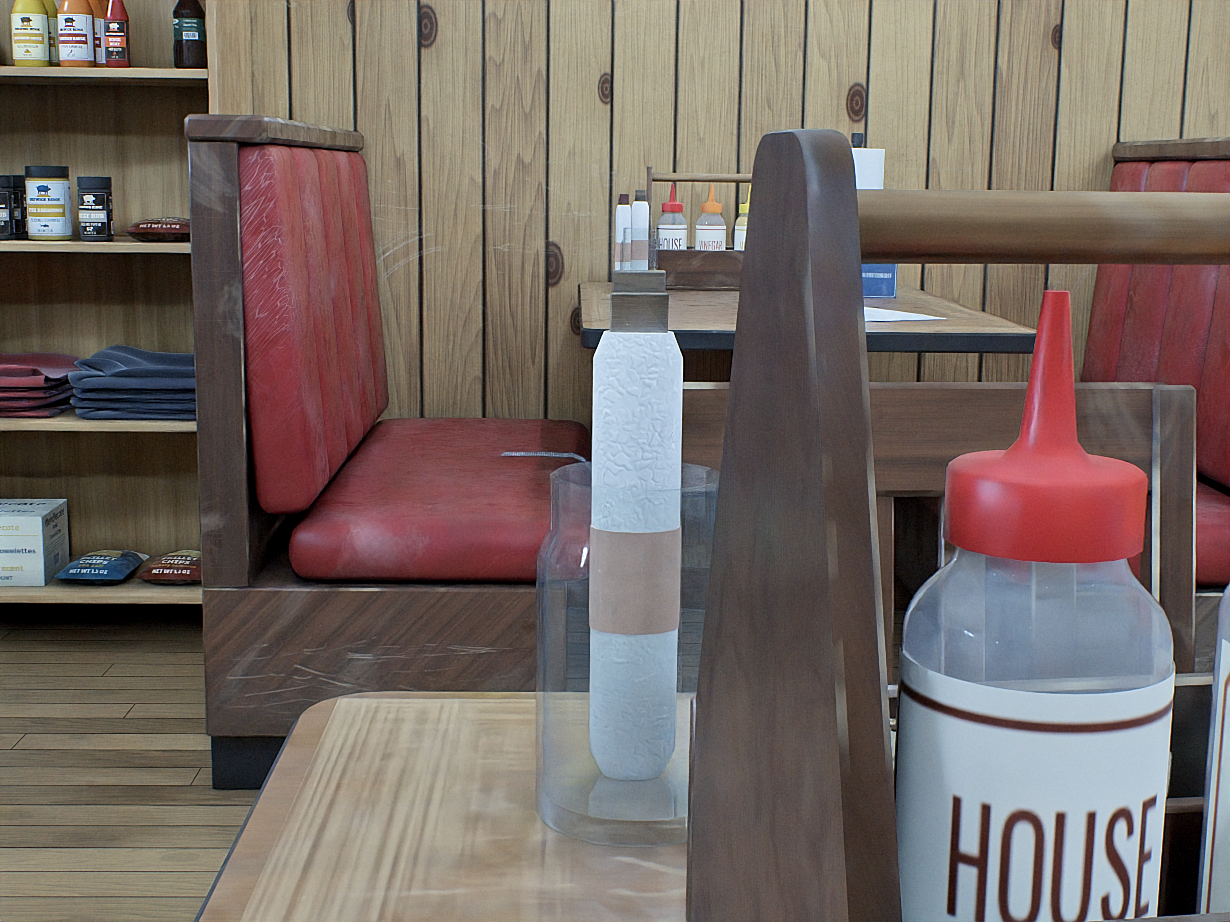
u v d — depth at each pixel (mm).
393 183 3601
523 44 3556
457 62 3559
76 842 2440
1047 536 360
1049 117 3611
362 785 659
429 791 654
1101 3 3570
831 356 369
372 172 3596
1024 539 361
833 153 377
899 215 397
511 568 2576
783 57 3574
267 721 2603
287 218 2534
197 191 2456
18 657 3350
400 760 687
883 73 3585
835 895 361
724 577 461
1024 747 360
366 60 3554
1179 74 3601
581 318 2767
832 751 361
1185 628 1230
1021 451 374
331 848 598
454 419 3615
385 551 2564
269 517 2730
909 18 3566
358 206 3391
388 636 2584
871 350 2581
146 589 3429
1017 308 3683
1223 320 2916
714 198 3624
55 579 3502
